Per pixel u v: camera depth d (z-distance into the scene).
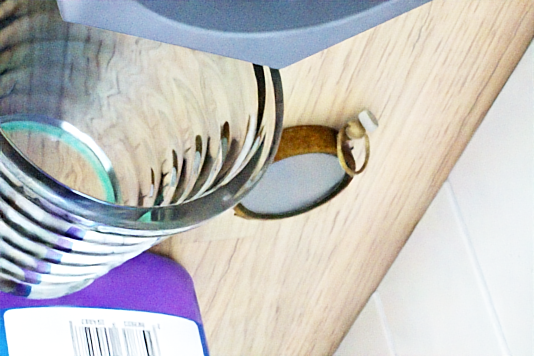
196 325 0.432
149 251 0.440
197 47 0.209
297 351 0.581
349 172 0.379
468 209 0.421
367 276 0.514
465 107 0.398
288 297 0.514
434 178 0.442
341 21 0.213
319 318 0.547
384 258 0.500
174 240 0.437
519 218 0.383
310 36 0.215
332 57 0.351
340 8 0.214
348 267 0.500
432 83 0.379
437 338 0.459
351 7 0.214
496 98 0.392
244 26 0.211
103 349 0.392
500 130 0.391
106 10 0.194
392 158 0.419
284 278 0.494
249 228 0.443
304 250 0.473
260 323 0.534
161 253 0.444
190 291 0.443
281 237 0.456
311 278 0.501
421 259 0.468
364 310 0.538
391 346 0.511
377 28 0.343
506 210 0.392
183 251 0.447
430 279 0.461
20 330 0.382
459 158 0.425
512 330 0.394
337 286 0.516
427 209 0.459
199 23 0.206
